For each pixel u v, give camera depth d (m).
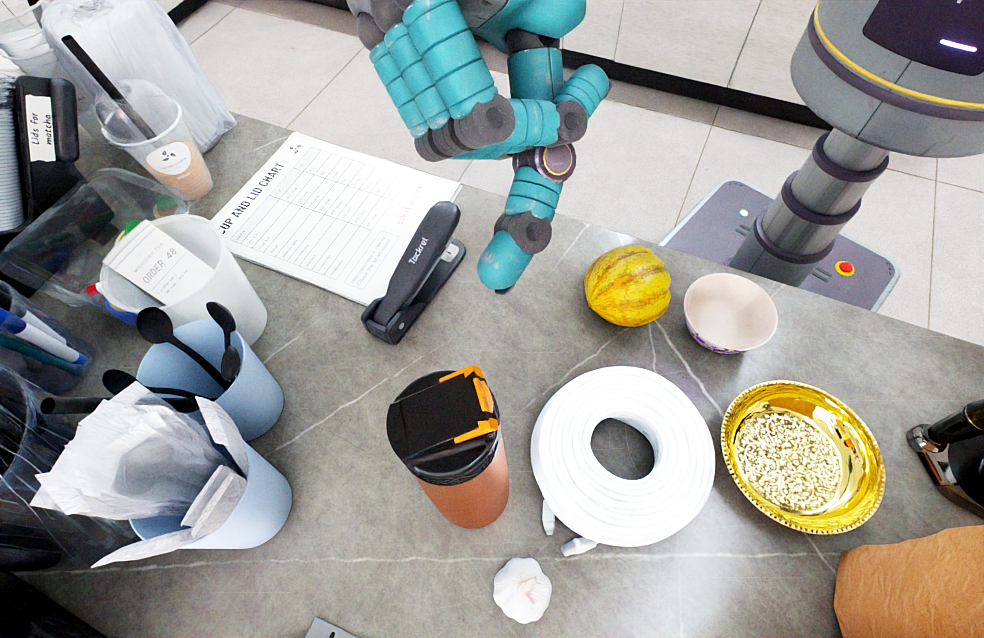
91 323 0.645
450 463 0.311
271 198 0.738
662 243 1.450
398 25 0.303
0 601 0.433
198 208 0.738
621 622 0.462
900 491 0.509
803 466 0.524
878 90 0.718
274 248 0.691
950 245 1.748
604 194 1.923
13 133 0.596
